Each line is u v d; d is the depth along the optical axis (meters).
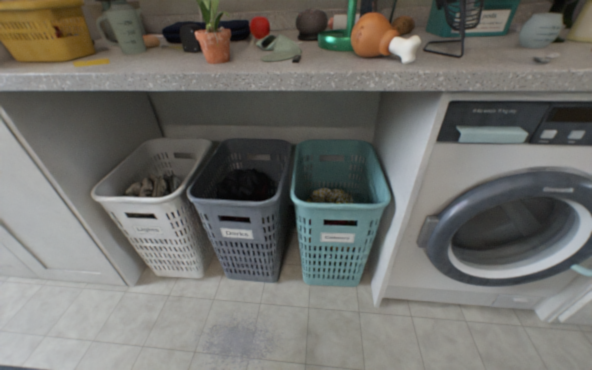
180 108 1.246
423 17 0.917
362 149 1.125
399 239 0.793
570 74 0.459
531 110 0.549
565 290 0.894
